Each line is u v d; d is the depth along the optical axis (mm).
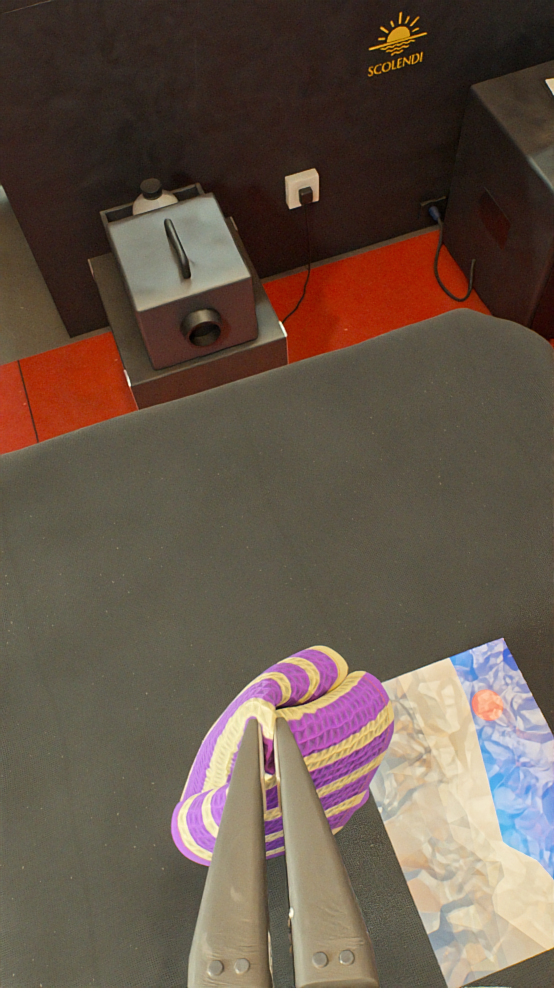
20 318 2278
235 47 1659
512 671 706
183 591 762
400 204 2225
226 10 1586
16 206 1806
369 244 2324
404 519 781
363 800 476
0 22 1461
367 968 225
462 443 821
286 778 293
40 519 809
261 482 813
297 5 1627
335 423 842
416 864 638
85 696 720
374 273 2276
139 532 794
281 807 287
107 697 718
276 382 867
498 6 1790
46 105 1626
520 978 597
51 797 679
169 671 726
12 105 1602
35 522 807
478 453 814
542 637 720
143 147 1788
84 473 828
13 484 821
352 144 1985
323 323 2201
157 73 1649
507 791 659
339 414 847
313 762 361
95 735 703
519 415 832
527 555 758
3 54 1511
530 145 1754
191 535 786
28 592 771
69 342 2225
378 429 835
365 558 764
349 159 2023
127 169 1823
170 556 778
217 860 261
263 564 770
